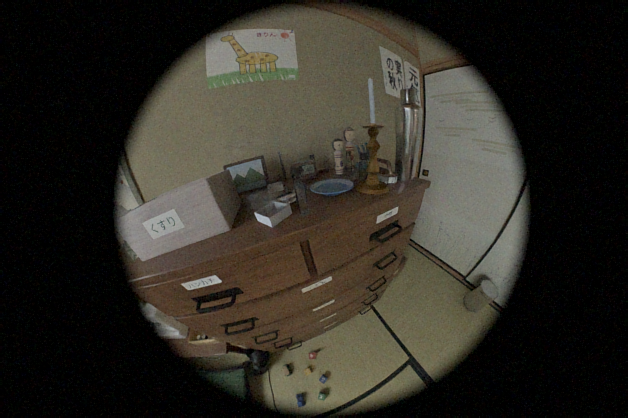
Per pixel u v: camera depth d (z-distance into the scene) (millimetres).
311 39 299
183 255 144
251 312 233
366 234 275
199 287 149
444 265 891
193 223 165
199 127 309
